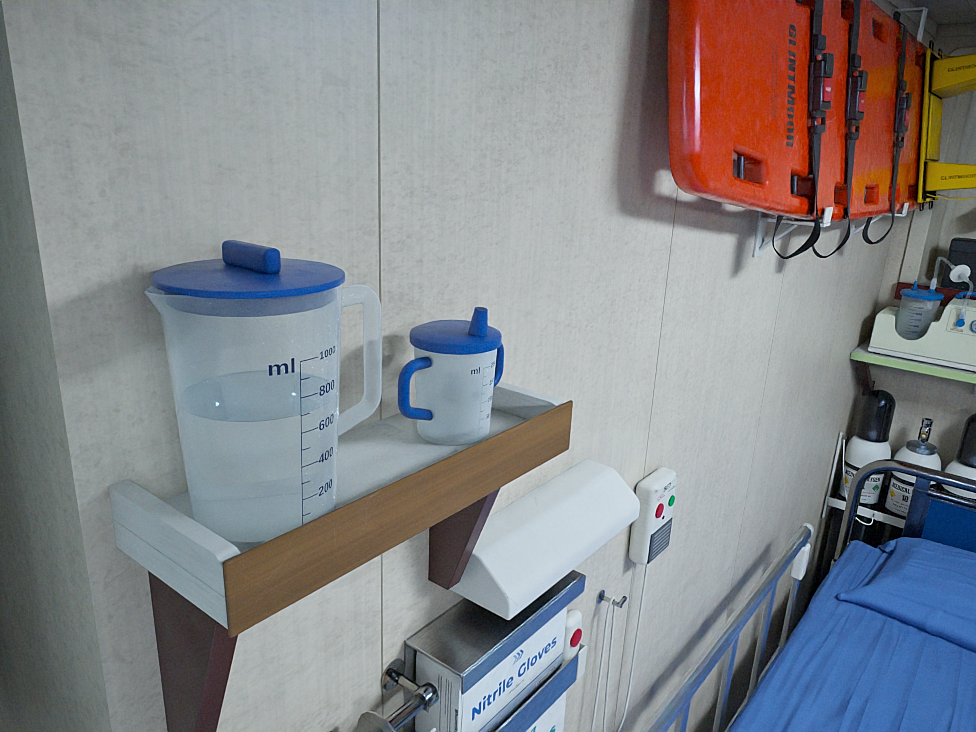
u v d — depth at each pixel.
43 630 0.583
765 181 1.072
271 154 0.529
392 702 0.801
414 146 0.639
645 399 1.155
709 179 0.905
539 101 0.766
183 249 0.493
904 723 1.611
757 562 1.998
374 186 0.613
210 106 0.485
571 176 0.845
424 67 0.628
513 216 0.775
